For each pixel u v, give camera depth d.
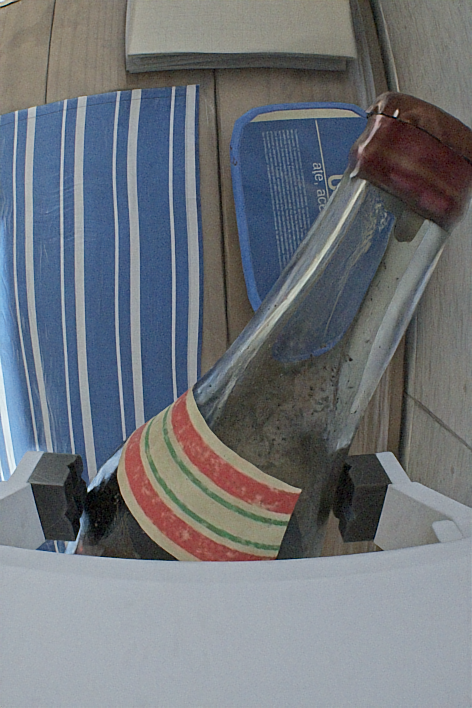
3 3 0.316
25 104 0.349
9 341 0.395
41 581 0.058
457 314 0.290
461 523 0.081
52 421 0.402
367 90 0.340
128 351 0.395
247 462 0.090
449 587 0.056
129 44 0.303
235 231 0.373
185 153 0.358
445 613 0.052
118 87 0.346
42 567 0.061
